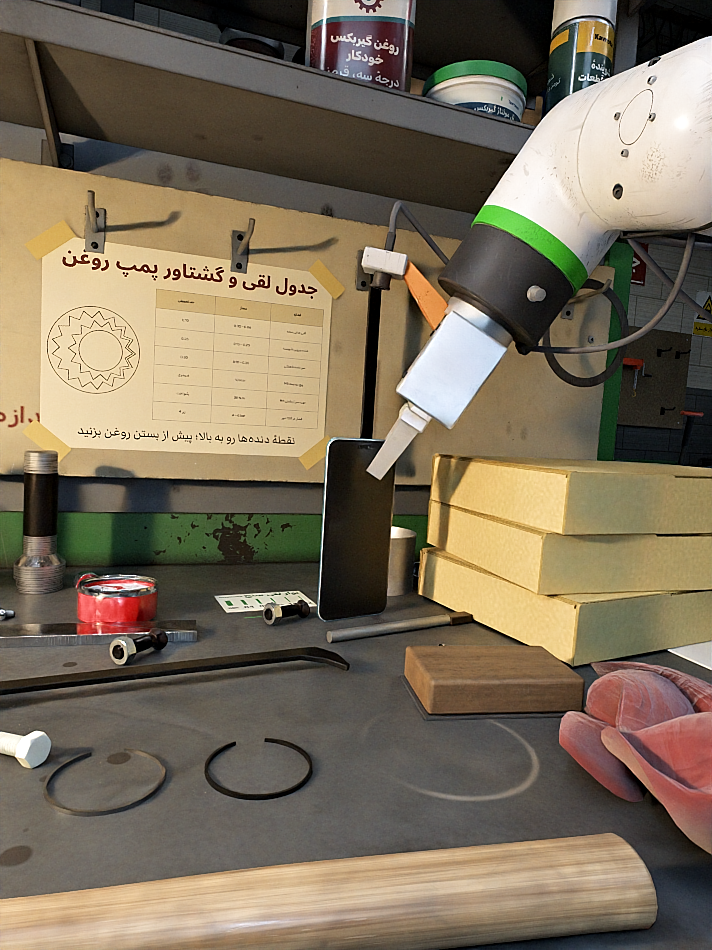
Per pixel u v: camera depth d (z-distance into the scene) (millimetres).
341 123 552
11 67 493
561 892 206
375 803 282
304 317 707
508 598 520
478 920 198
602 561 485
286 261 695
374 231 725
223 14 926
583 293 831
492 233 477
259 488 747
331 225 707
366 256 505
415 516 803
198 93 515
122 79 501
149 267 647
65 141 641
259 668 428
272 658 415
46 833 249
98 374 641
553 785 306
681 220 382
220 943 183
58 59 477
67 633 450
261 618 535
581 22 636
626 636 484
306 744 330
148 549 695
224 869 235
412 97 503
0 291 605
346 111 486
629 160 375
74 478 677
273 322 696
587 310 836
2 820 256
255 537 735
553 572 472
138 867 234
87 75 498
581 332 836
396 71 568
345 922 190
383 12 559
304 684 406
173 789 284
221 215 666
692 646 523
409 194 709
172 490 713
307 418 720
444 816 276
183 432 675
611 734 272
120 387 649
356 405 740
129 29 430
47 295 618
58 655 429
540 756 333
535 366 818
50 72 497
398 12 563
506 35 949
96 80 505
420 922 195
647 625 495
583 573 481
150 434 664
